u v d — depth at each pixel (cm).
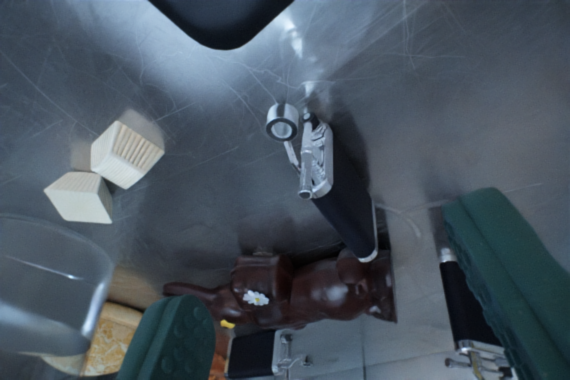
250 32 12.4
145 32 14.8
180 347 8.2
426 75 15.5
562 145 17.9
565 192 20.4
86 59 15.9
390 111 17.0
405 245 25.1
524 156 18.6
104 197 21.1
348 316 24.5
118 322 34.5
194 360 8.7
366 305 24.0
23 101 17.7
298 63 15.5
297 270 26.1
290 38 14.7
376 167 19.7
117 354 34.7
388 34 14.3
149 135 18.9
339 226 16.9
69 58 15.9
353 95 16.5
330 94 16.5
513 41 14.3
